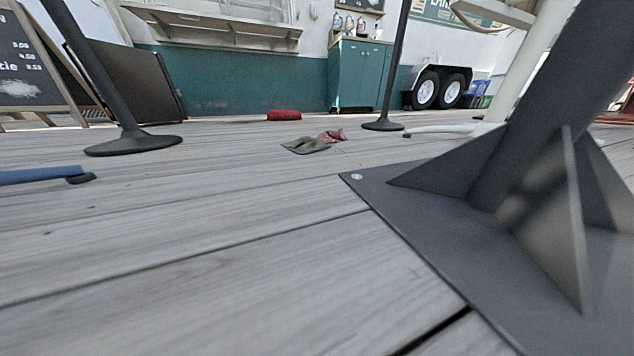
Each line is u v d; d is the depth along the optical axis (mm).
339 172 385
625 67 133
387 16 2106
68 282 152
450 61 2787
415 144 634
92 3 1224
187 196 293
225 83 1861
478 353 106
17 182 286
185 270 162
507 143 198
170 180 356
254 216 238
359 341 112
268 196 289
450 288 143
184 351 109
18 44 998
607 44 132
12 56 997
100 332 119
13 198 294
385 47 1874
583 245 129
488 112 581
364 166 418
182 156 518
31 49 1024
